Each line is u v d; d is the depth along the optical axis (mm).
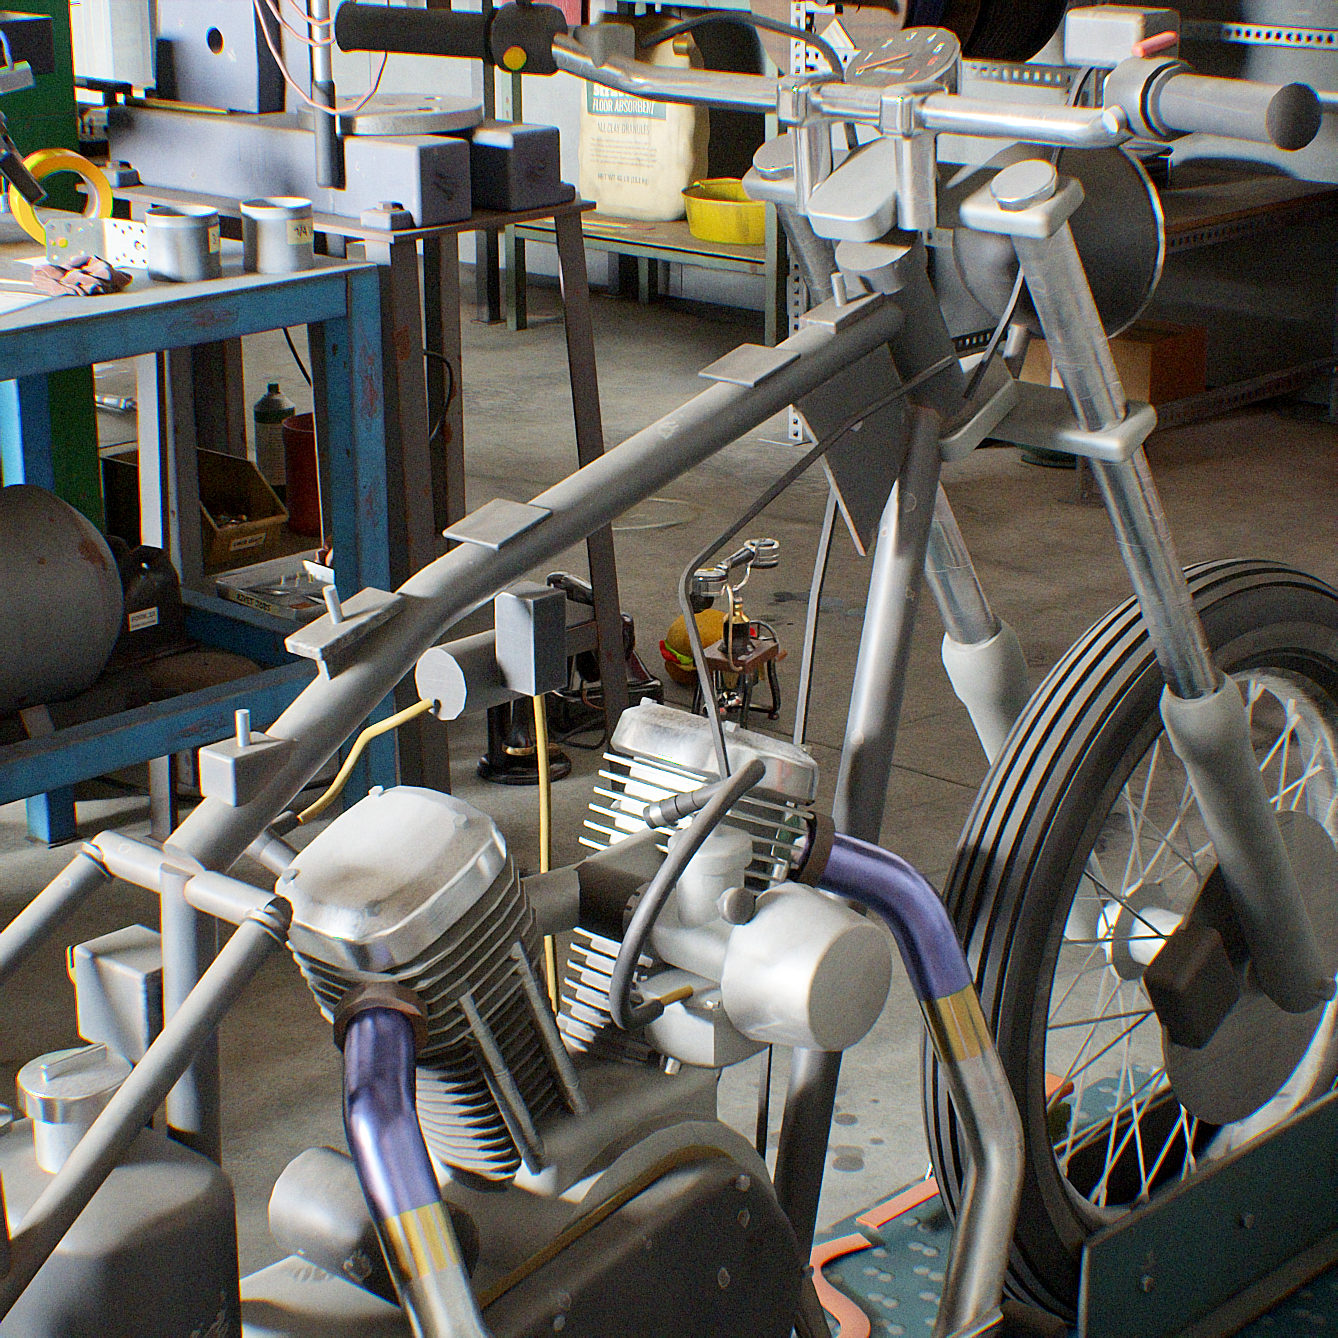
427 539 3789
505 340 7625
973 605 2396
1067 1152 2520
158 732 3461
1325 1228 2725
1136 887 2586
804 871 2069
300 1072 3535
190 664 3712
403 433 3739
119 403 5224
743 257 7148
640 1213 1921
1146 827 4288
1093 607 5335
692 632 1908
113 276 3393
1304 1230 2696
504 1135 1919
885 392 2114
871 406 2055
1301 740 2684
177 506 4342
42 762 3348
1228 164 6853
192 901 1724
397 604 1795
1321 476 6229
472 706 1942
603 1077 1991
